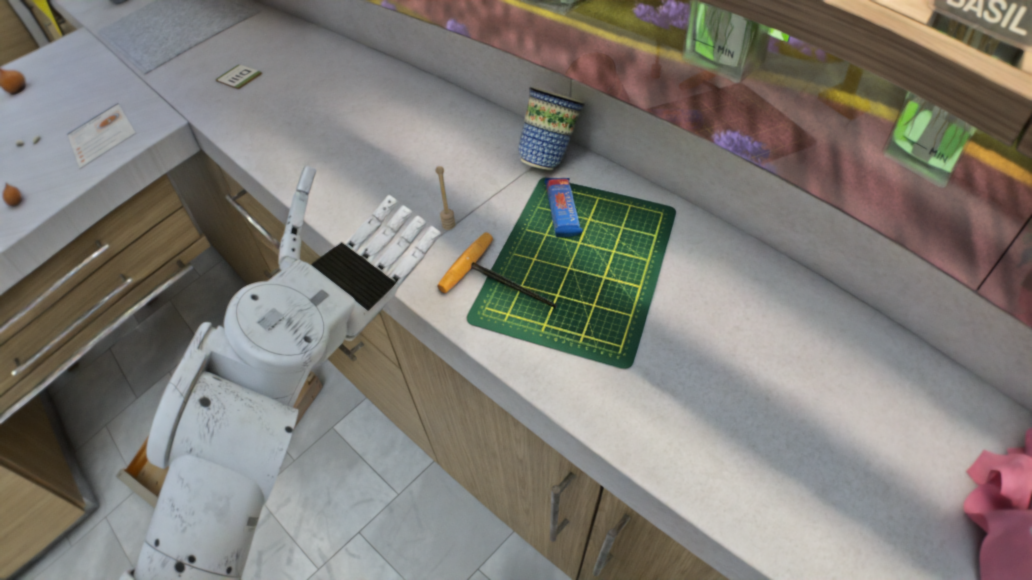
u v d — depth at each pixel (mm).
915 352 694
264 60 1227
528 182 914
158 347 1828
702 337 723
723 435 637
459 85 1096
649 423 651
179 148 1101
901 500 568
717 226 846
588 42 822
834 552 540
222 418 361
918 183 593
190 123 1087
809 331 723
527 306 757
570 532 983
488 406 839
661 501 593
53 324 1052
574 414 661
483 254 819
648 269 792
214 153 1072
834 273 760
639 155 893
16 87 1272
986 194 532
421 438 1372
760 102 689
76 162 1030
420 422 1257
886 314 731
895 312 717
